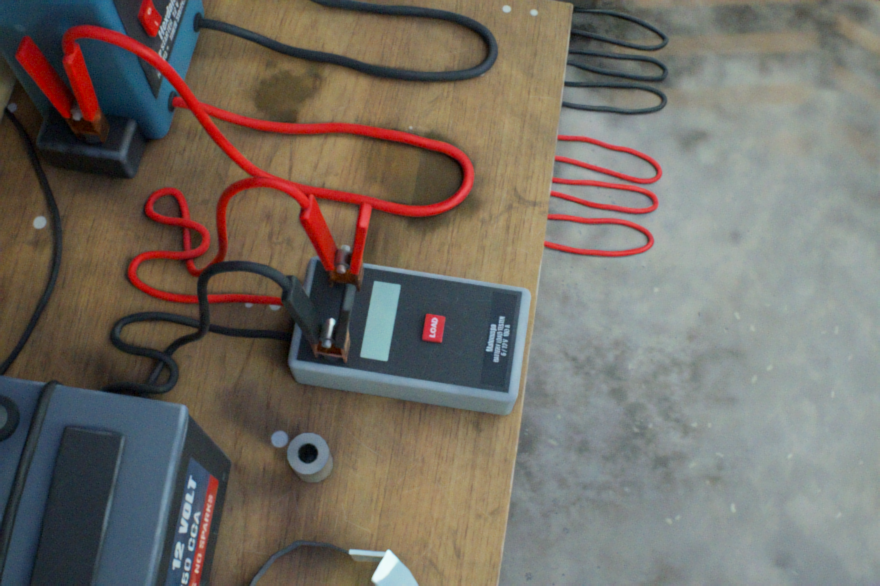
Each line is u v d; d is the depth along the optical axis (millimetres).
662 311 1772
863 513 1663
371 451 873
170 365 877
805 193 1857
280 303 888
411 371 835
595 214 1829
